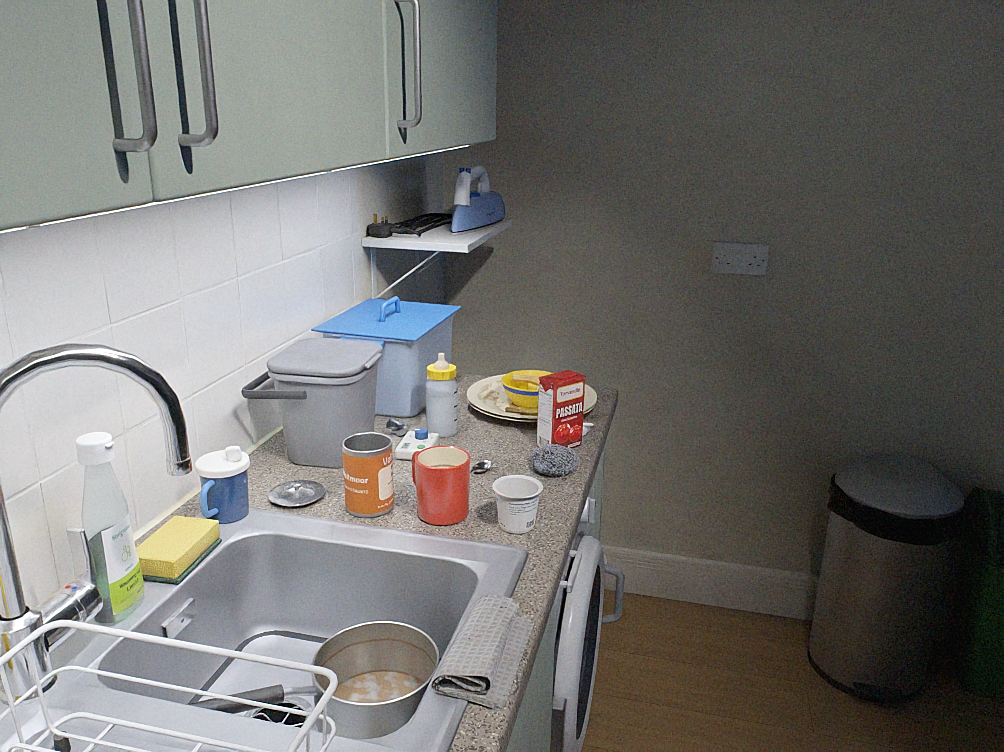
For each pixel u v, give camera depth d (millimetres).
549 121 2242
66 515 1019
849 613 2136
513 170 2307
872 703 2160
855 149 2081
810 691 2199
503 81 2238
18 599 815
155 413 1170
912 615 2074
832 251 2170
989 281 2101
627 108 2182
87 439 909
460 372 2543
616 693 2178
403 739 794
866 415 2282
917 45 1978
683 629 2445
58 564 1013
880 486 2040
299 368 1302
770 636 2421
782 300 2240
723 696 2175
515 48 2204
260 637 1188
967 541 2219
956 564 2352
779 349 2283
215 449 1329
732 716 2105
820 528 2417
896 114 2034
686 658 2319
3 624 811
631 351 2389
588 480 1359
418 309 1716
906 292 2157
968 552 2208
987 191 2039
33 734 802
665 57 2121
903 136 2046
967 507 2222
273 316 1472
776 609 2514
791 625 2473
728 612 2530
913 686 2163
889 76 2012
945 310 2148
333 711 971
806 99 2072
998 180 2026
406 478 1340
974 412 2210
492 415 1549
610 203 2271
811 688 2210
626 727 2062
